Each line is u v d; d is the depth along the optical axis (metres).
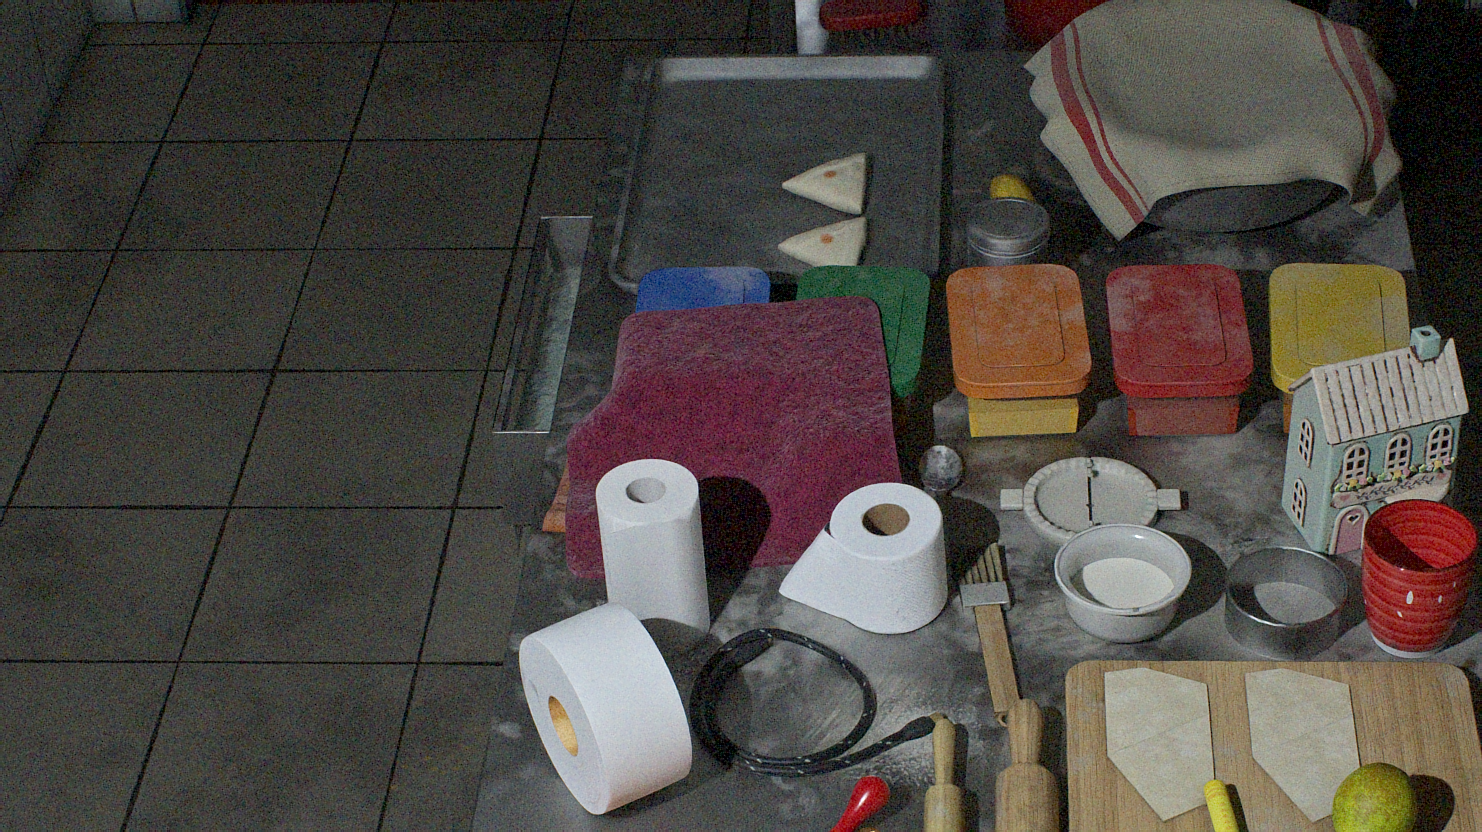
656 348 2.369
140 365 3.975
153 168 4.371
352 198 4.282
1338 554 2.246
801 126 2.764
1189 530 2.276
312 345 3.994
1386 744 2.055
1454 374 2.185
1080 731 2.079
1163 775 2.037
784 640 2.195
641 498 2.152
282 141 4.416
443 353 3.966
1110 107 2.567
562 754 2.061
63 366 3.981
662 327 2.392
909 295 2.425
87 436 3.854
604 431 2.347
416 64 4.579
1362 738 2.060
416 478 3.753
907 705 2.134
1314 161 2.499
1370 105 2.540
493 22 4.673
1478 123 4.309
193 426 3.861
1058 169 2.691
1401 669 2.115
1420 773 2.031
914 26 4.210
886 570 2.146
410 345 3.984
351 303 4.069
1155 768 2.043
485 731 3.375
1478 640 2.162
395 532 3.668
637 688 1.983
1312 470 2.215
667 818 2.053
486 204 4.253
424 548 3.641
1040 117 2.763
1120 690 2.107
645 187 2.692
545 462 2.380
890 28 4.190
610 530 2.120
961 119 2.767
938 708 2.130
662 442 2.337
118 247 4.206
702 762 2.096
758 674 2.167
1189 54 2.658
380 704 3.419
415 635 3.512
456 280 4.103
